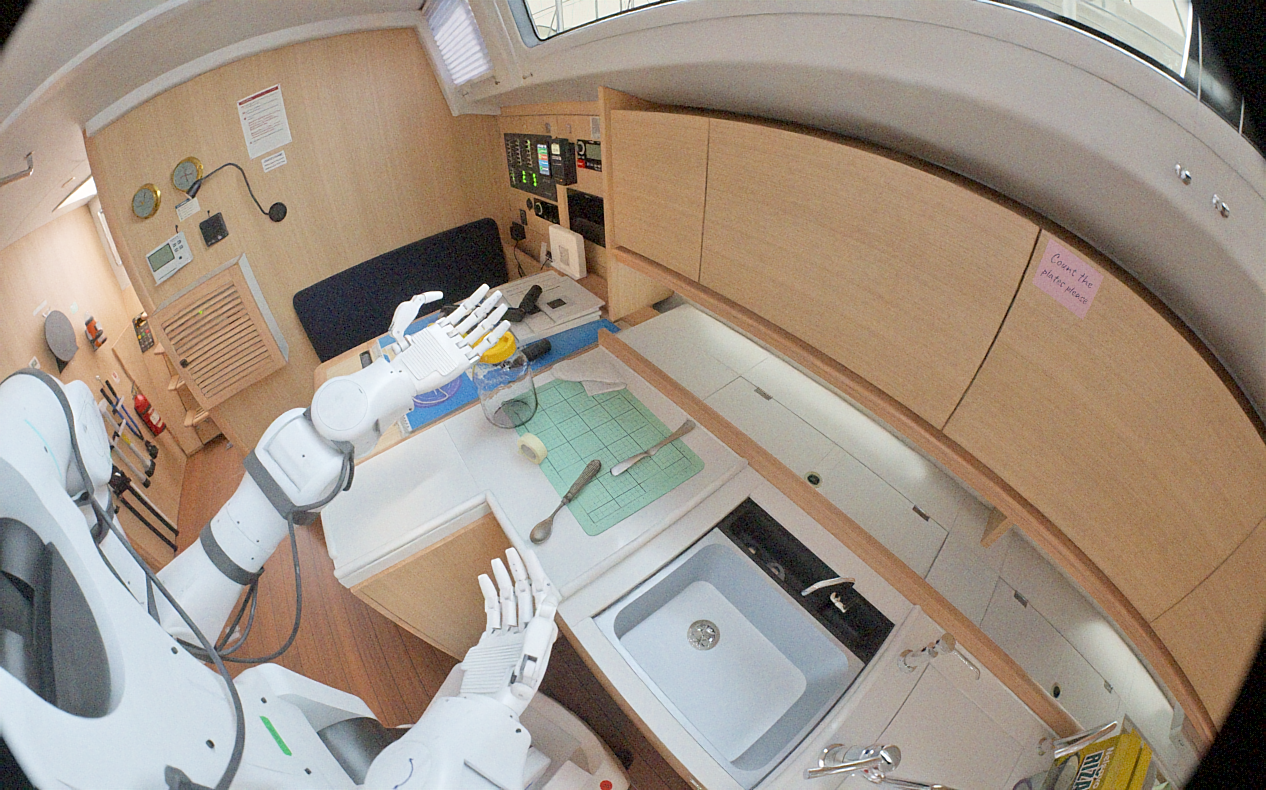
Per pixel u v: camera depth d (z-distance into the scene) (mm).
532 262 1424
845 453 674
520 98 980
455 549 645
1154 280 138
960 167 336
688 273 741
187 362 889
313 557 1423
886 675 381
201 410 1824
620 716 1029
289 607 1226
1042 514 316
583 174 1059
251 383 1107
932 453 458
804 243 509
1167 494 124
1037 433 302
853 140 501
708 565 655
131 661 67
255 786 91
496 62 737
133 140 459
